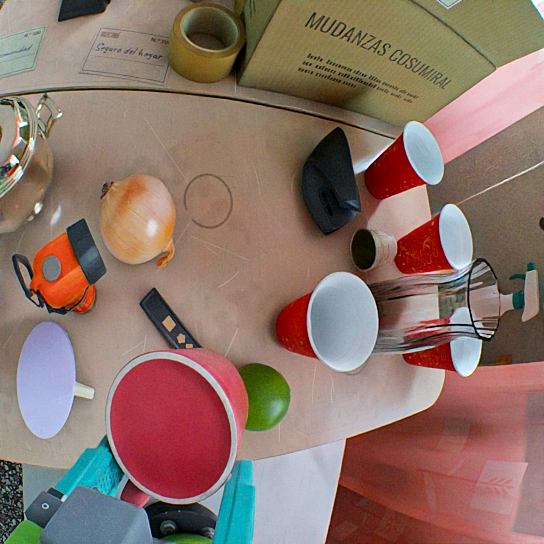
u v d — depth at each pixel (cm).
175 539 33.7
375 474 68.2
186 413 16.9
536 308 48.1
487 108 47.2
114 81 35.8
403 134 38.7
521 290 52.8
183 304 35.4
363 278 45.5
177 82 39.3
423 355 41.6
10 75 29.2
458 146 56.9
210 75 39.6
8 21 29.0
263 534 46.9
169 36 39.9
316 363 40.5
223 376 19.4
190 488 16.1
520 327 57.1
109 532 7.6
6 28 28.8
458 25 29.9
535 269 53.9
